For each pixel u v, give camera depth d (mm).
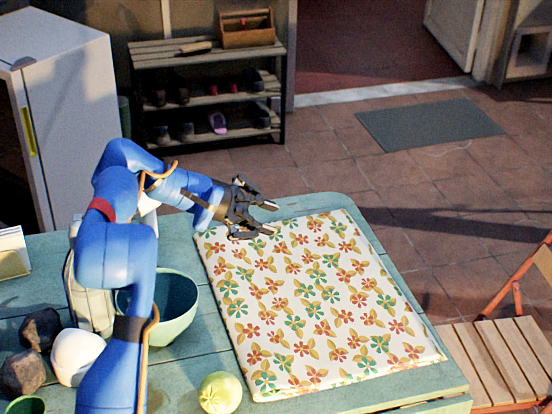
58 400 1498
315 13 5330
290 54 3853
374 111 4098
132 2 3534
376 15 5314
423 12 5376
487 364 1973
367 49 4810
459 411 1552
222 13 3464
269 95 3600
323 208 2065
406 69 4565
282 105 3654
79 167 2911
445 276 2958
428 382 1550
